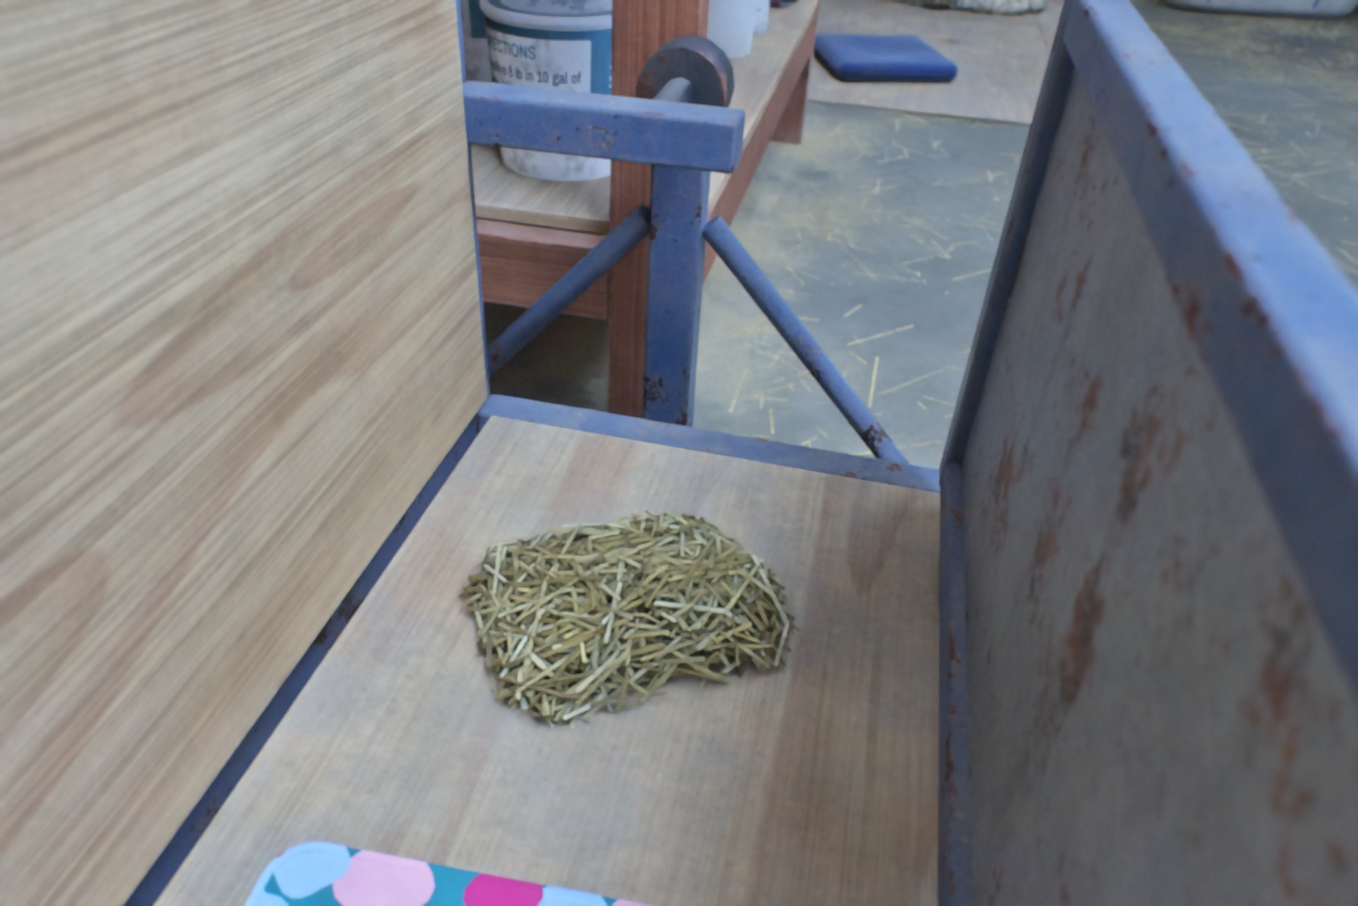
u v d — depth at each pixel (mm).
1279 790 213
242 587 557
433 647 676
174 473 481
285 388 565
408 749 606
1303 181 2224
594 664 620
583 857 551
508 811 573
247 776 587
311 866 539
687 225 887
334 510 649
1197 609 271
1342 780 191
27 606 404
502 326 1548
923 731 631
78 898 466
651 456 867
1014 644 484
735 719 634
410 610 704
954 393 1429
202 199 466
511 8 1085
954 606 643
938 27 3369
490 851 552
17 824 420
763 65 1650
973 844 497
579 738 618
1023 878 396
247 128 490
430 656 669
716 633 647
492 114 741
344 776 589
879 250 1837
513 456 860
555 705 620
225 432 516
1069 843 346
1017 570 507
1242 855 224
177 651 508
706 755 610
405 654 670
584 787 589
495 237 1087
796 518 803
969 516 692
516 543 718
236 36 470
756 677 663
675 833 565
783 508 813
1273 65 3100
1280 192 2163
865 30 3295
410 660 665
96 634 446
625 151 732
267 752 601
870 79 2745
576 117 726
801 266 1767
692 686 655
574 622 635
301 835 556
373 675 654
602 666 619
